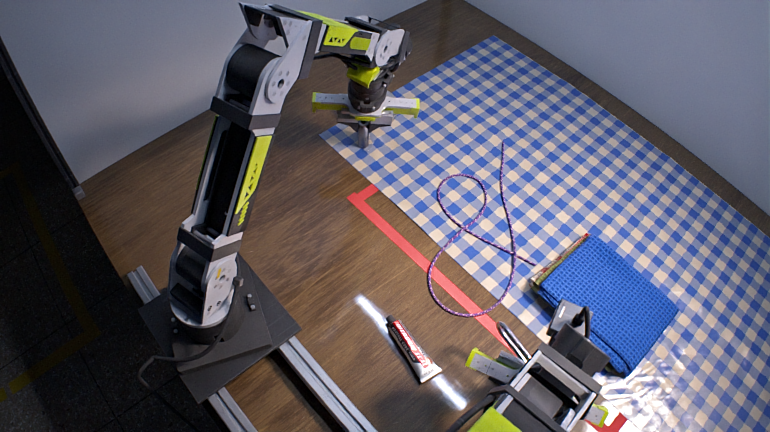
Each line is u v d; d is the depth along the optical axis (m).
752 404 0.728
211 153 0.633
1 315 1.652
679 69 0.986
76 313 1.679
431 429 0.727
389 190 0.980
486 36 1.276
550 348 0.490
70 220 1.909
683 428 0.713
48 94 0.811
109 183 0.979
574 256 0.862
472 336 0.814
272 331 0.775
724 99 0.933
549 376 0.518
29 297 1.704
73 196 1.979
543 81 1.179
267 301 0.804
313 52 0.613
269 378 0.767
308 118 1.089
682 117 1.040
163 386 1.550
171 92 1.004
